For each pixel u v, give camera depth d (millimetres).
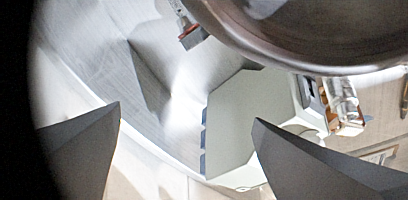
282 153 94
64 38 131
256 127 115
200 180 327
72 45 142
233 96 289
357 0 216
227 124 270
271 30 183
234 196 408
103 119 66
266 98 253
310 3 205
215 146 265
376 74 373
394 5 217
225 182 255
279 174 95
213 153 261
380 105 444
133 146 222
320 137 245
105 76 184
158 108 269
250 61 302
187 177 315
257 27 172
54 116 118
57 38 122
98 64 176
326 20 211
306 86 257
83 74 152
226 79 315
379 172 71
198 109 348
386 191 59
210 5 134
